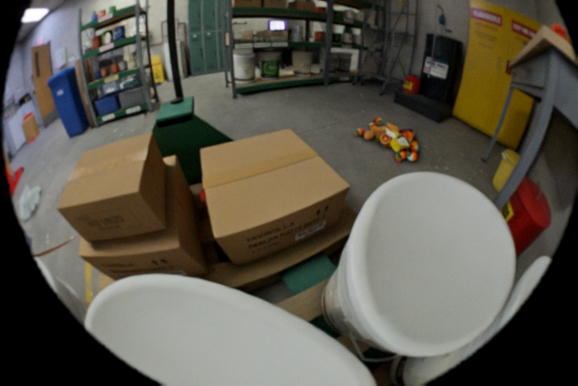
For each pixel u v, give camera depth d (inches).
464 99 59.82
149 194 10.93
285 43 79.64
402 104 77.60
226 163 20.60
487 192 25.63
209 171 19.10
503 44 32.15
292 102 75.56
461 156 40.64
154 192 12.17
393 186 9.31
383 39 109.82
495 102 44.04
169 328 2.13
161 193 13.96
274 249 17.21
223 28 80.47
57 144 32.74
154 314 2.40
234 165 20.37
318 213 17.31
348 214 23.01
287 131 27.93
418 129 56.63
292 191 17.21
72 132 39.95
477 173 32.64
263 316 3.59
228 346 2.25
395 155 43.06
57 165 23.06
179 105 24.52
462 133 54.34
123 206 8.64
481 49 44.24
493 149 42.19
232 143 24.50
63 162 25.86
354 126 57.45
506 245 3.09
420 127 58.13
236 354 1.98
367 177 36.22
